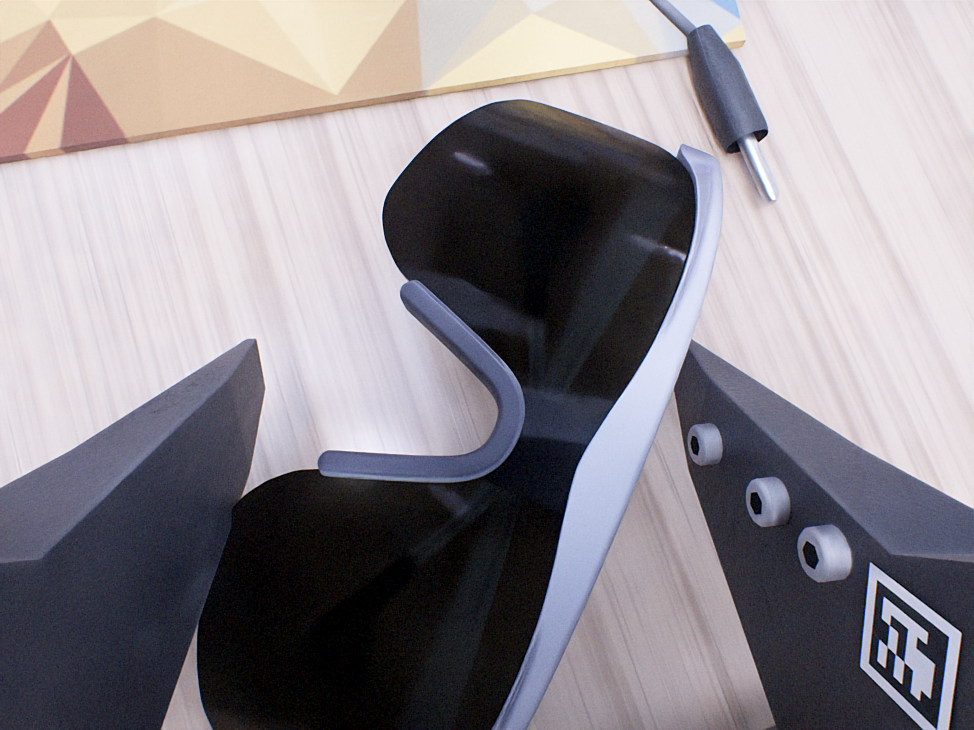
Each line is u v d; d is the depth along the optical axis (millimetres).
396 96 159
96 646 83
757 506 94
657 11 163
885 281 155
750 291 154
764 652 102
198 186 157
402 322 152
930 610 69
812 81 163
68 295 153
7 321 152
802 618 91
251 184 158
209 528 108
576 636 142
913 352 152
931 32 166
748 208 158
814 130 161
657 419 110
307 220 156
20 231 155
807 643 91
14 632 70
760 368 151
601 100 162
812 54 165
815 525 87
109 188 157
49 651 75
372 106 161
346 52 160
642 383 112
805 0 167
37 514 79
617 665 141
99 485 84
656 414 110
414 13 162
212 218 156
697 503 146
